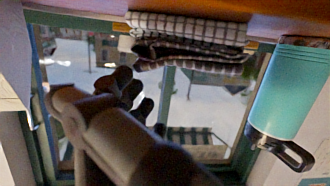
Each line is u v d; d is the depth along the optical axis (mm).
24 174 532
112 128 79
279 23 123
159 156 67
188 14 145
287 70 220
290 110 228
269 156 658
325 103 541
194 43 171
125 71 178
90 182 90
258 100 266
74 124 85
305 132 585
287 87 223
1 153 441
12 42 237
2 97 246
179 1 90
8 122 449
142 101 230
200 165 72
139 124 89
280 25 134
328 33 146
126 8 166
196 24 153
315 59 200
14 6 240
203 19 155
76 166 101
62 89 109
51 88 110
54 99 103
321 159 661
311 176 701
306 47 201
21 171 517
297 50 209
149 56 194
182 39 174
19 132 494
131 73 184
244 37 143
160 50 188
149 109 225
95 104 91
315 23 104
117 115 87
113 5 154
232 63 169
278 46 236
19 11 253
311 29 134
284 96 227
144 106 222
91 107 88
